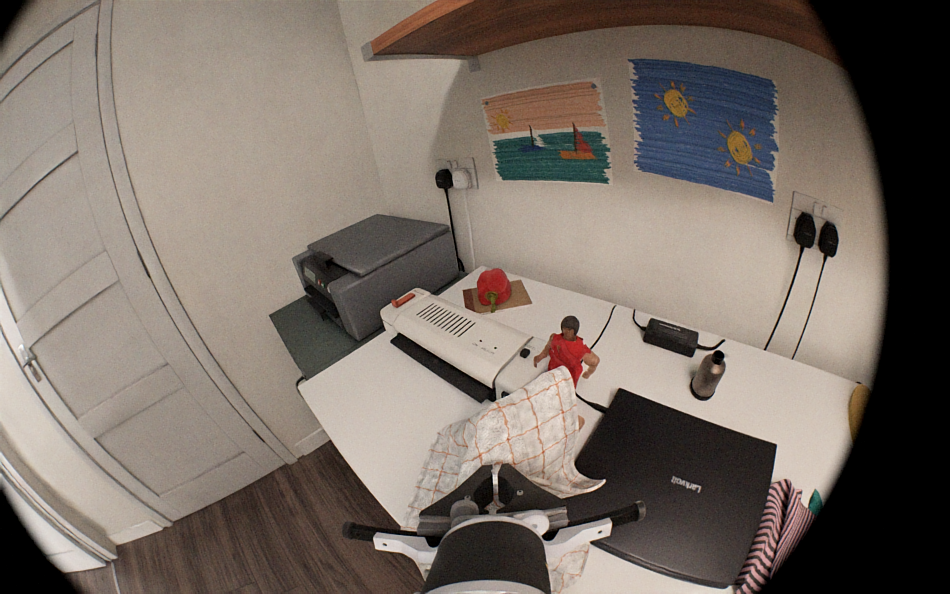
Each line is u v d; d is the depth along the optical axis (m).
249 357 0.917
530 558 0.072
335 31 0.842
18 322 0.262
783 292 0.229
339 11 0.821
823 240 0.118
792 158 0.155
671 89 0.307
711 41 0.197
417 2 0.592
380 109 0.926
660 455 0.226
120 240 0.570
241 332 0.886
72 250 0.454
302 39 0.781
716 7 0.116
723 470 0.151
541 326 0.547
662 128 0.355
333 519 0.823
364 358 0.583
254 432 0.953
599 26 0.330
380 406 0.463
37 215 0.326
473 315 0.527
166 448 0.716
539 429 0.230
